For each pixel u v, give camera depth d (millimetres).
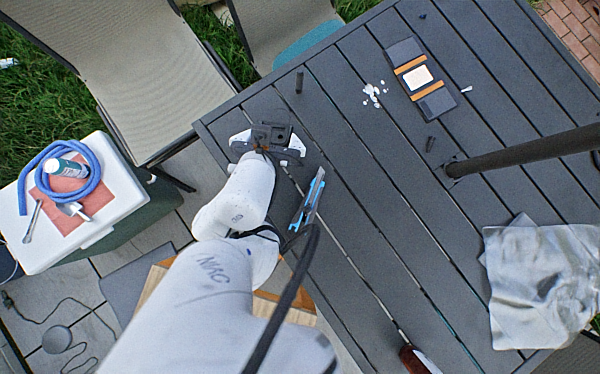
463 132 564
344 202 534
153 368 94
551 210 552
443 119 565
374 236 529
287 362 116
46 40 670
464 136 563
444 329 513
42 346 1109
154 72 797
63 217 829
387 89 568
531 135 570
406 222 535
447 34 590
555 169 563
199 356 102
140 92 784
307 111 554
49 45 682
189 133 754
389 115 566
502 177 556
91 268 1173
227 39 1269
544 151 343
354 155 547
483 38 593
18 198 814
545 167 563
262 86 555
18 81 1252
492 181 554
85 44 730
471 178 552
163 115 770
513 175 557
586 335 735
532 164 562
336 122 554
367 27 586
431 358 506
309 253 146
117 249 1188
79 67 757
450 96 568
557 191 557
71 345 1133
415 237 532
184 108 774
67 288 1159
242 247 233
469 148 560
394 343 506
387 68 574
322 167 541
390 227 532
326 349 134
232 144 438
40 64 1183
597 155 562
